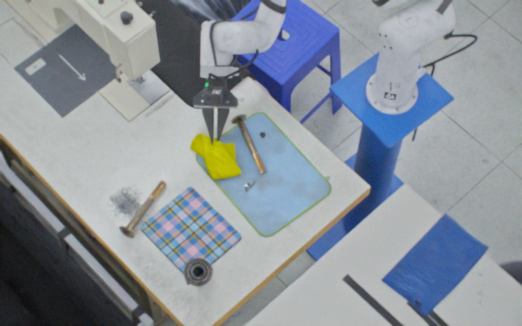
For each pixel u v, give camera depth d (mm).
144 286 2438
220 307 2398
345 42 3645
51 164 2564
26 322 2928
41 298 3076
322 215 2507
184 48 2716
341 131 3482
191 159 2573
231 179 2546
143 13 2442
